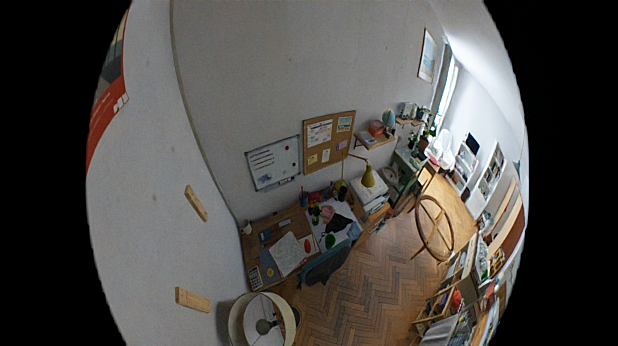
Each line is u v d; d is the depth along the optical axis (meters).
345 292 1.365
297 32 0.528
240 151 0.756
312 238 1.039
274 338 0.844
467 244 0.876
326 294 1.363
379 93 1.000
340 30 0.592
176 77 0.344
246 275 0.877
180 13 0.188
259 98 0.645
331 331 1.101
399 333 0.933
